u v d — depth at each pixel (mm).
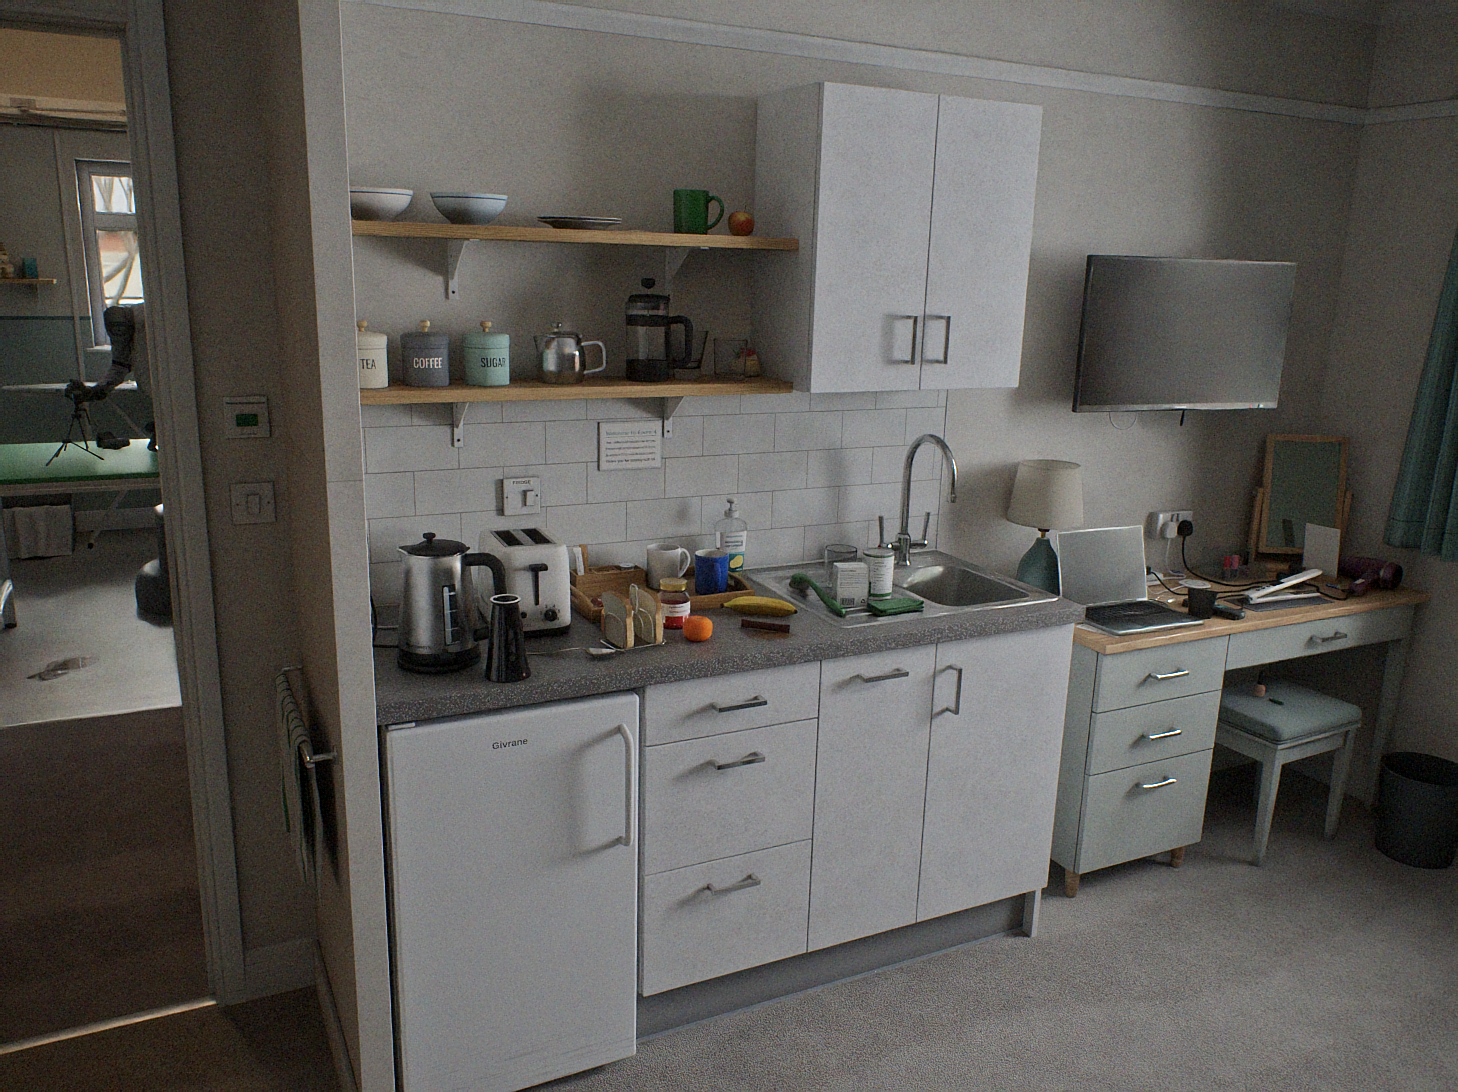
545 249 2550
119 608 5436
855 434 3019
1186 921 3056
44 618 5259
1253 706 3368
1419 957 2924
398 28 2315
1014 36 2966
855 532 3091
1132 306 3164
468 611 2171
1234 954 2914
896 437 3079
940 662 2585
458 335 2508
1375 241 3611
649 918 2390
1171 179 3313
